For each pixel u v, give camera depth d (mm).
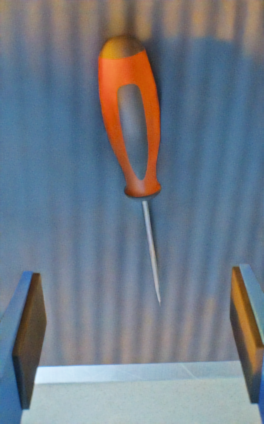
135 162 252
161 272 315
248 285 141
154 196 265
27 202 285
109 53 229
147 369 361
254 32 249
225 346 349
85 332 334
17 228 292
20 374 126
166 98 262
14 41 243
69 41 245
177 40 248
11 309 136
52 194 284
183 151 277
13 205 285
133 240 302
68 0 236
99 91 241
